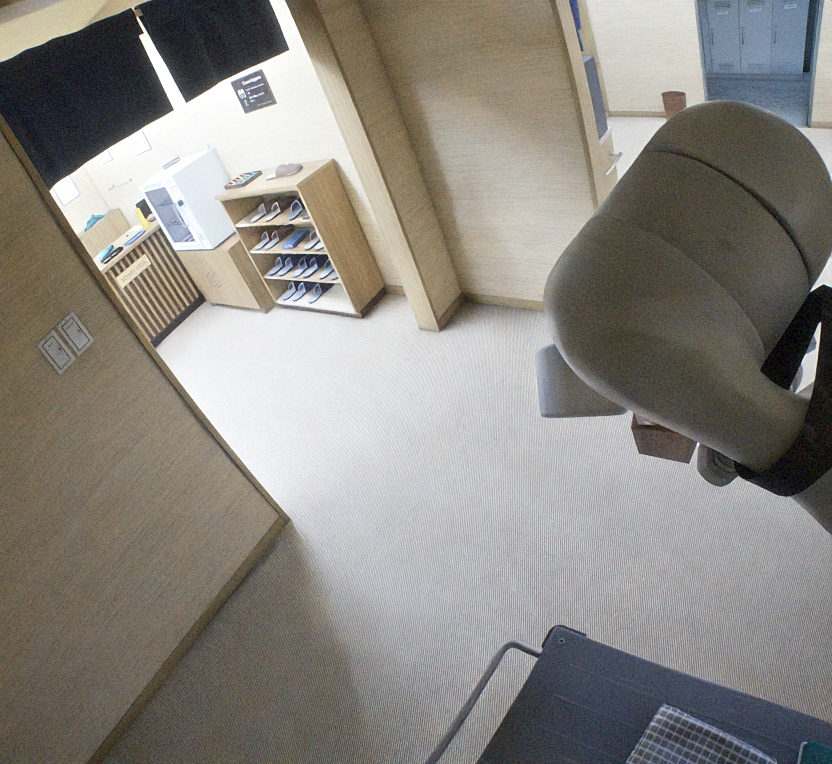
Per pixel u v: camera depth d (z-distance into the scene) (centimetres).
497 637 157.9
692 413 12.2
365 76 200.7
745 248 11.0
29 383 126.2
